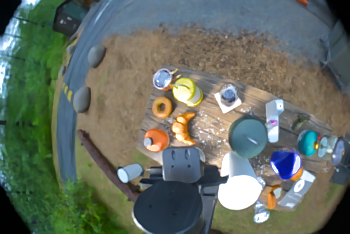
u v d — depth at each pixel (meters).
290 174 0.212
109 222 1.191
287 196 0.248
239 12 0.947
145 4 1.670
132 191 1.192
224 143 0.422
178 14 1.301
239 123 0.250
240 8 0.937
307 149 0.215
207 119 0.459
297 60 0.666
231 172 0.230
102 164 1.474
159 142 0.469
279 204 0.257
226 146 0.417
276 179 0.303
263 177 0.333
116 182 1.296
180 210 0.069
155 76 0.472
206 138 0.454
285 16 0.656
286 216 0.484
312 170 0.208
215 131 0.441
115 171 1.452
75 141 2.396
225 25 1.025
